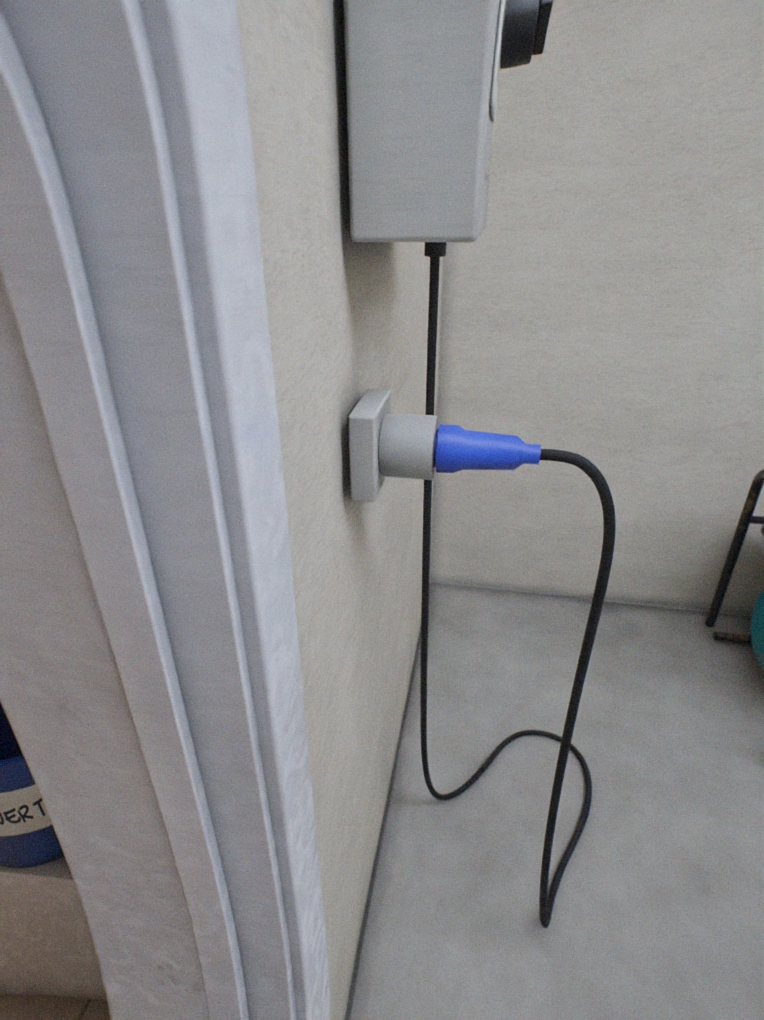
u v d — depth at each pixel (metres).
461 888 1.152
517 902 1.129
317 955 0.609
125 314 0.272
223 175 0.262
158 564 0.342
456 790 1.324
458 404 1.753
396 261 0.857
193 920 0.518
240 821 0.452
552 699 1.584
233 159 0.270
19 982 1.037
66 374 0.280
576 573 1.944
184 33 0.226
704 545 1.806
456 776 1.378
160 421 0.296
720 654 1.727
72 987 1.024
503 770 1.390
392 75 0.479
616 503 1.800
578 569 1.936
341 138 0.524
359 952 1.070
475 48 0.462
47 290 0.262
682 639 1.789
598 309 1.554
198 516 0.320
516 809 1.300
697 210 1.409
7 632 0.400
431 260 0.738
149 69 0.228
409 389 1.117
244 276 0.293
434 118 0.487
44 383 0.285
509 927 1.092
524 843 1.231
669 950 1.078
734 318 1.499
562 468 1.782
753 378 1.556
